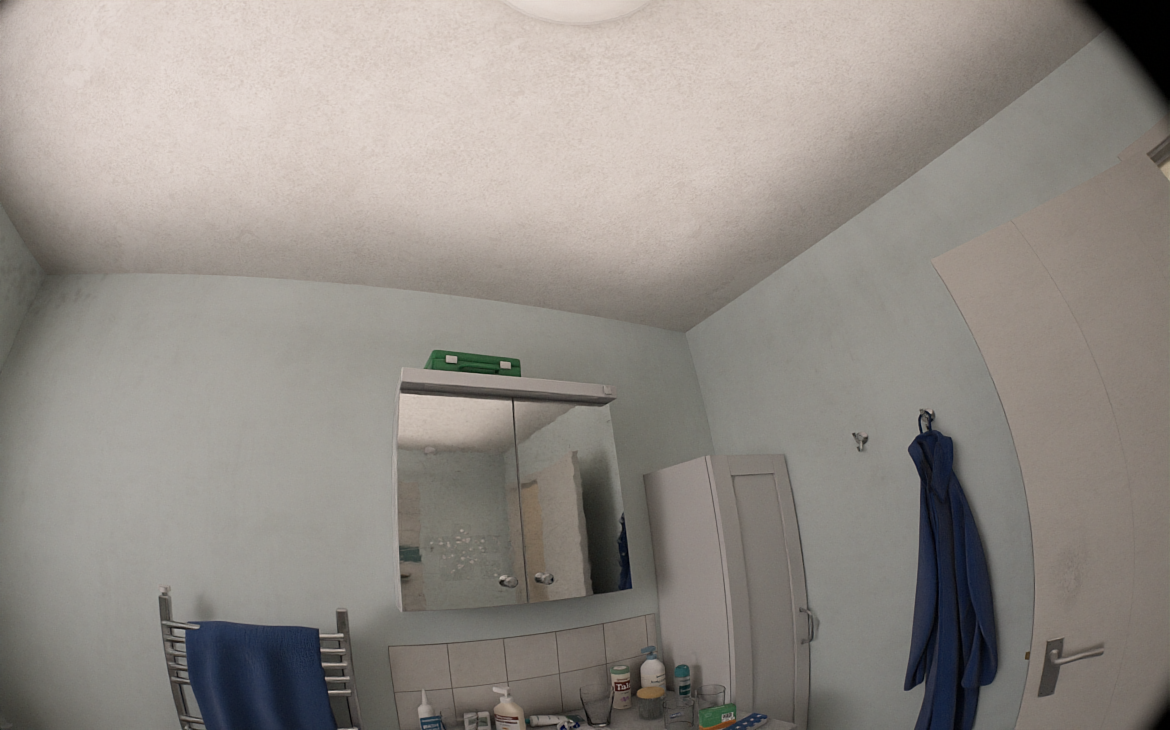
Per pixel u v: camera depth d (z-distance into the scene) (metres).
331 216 0.981
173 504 0.843
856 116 0.650
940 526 0.673
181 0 0.251
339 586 0.943
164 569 0.765
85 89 0.325
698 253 1.255
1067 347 0.395
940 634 0.564
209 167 0.710
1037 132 0.363
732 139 0.796
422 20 0.479
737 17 0.459
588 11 0.449
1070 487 0.367
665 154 0.860
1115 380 0.293
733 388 1.526
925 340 0.846
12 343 0.699
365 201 0.949
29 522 0.596
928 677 0.582
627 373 1.574
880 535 0.918
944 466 0.721
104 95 0.373
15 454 0.631
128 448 0.833
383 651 0.909
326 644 0.862
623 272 1.355
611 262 1.299
